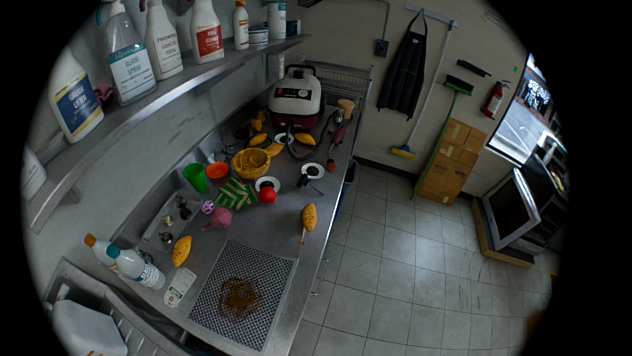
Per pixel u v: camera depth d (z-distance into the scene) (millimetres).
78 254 367
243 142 968
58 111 163
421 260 1503
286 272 562
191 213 677
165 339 401
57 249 291
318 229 666
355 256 1540
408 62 1234
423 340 1078
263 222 677
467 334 1037
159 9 266
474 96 1194
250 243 615
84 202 378
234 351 417
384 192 1991
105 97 312
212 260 580
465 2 664
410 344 1073
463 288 1302
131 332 400
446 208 1876
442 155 1643
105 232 467
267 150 862
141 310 599
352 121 1145
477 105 1231
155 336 400
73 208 343
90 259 413
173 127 654
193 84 374
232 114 964
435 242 1612
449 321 1140
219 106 874
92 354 227
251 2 727
